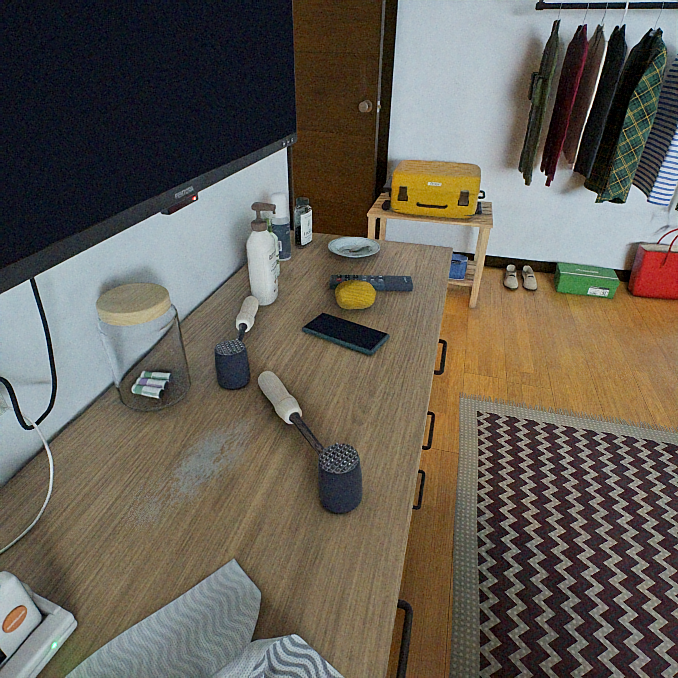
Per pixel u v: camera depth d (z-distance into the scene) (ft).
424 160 8.833
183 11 1.932
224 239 3.495
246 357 2.395
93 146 1.577
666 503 5.079
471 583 4.304
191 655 1.361
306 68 8.842
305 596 1.522
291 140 3.306
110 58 1.592
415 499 5.102
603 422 6.161
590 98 6.981
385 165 9.910
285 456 2.036
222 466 1.984
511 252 10.217
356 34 8.096
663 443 5.849
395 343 2.812
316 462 2.009
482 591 4.241
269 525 1.744
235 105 2.468
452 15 8.305
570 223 9.585
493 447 5.758
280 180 4.387
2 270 1.329
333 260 3.875
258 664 1.299
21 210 1.354
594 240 9.633
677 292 9.052
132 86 1.713
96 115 1.570
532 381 6.915
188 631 1.424
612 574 4.390
